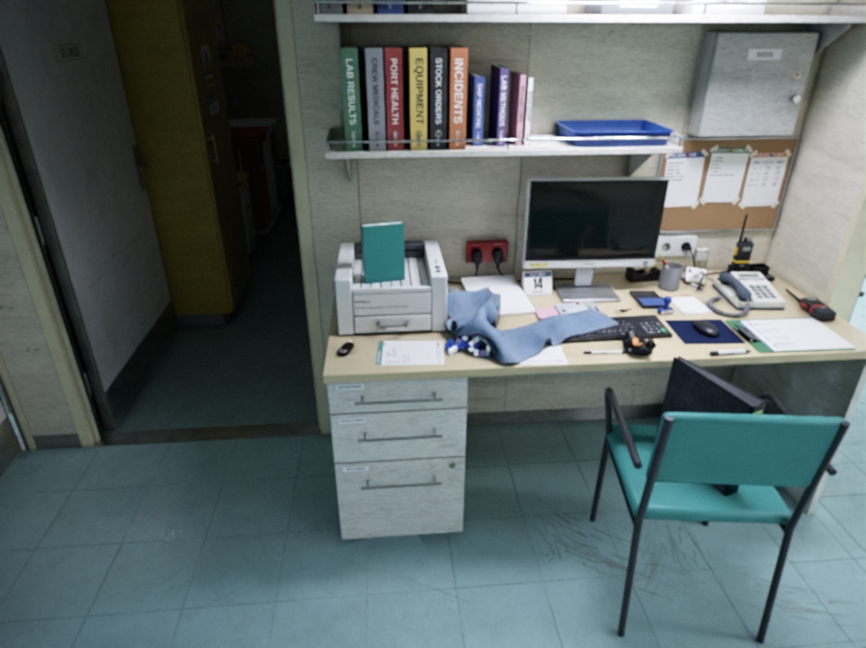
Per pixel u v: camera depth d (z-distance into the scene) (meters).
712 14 1.855
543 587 1.984
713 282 2.379
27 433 2.565
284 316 3.771
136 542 2.152
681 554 2.106
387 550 2.119
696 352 1.882
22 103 2.118
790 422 1.448
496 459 2.557
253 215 4.801
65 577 2.014
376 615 1.889
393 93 1.833
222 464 2.524
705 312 2.127
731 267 2.395
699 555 2.103
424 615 1.890
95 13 2.700
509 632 1.838
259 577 2.016
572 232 2.159
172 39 2.934
